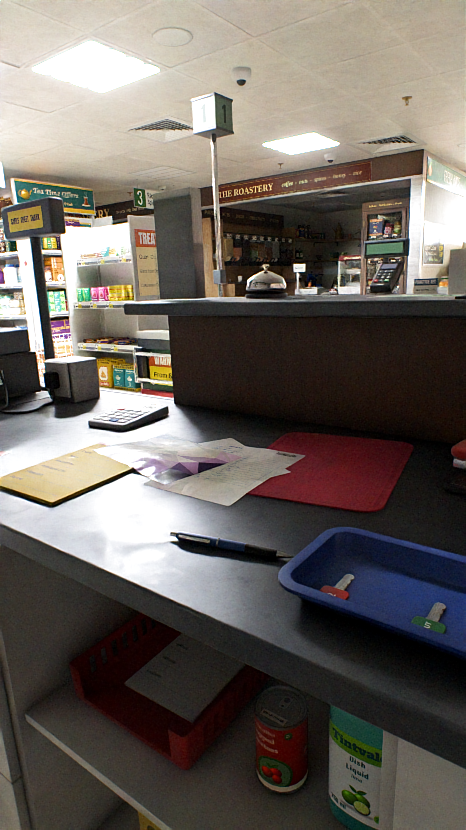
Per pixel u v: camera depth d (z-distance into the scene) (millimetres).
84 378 1260
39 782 872
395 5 2421
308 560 477
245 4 2370
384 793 413
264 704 695
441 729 323
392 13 2495
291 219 9308
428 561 477
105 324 3500
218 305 925
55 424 1063
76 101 3531
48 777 886
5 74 3014
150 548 548
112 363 3361
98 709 821
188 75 3161
